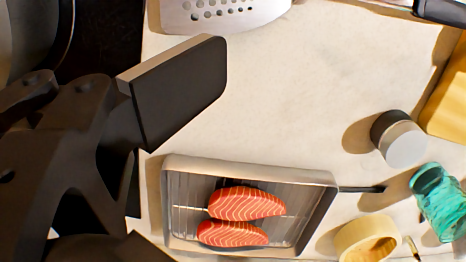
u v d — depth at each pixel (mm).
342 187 380
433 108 291
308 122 323
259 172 340
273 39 269
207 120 321
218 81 87
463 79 262
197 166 331
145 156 352
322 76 291
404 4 209
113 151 59
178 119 75
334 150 347
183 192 386
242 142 339
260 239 402
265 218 420
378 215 423
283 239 429
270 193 388
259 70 287
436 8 204
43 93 55
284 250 446
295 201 375
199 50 72
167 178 369
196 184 354
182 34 247
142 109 61
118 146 60
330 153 350
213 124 324
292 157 353
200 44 73
